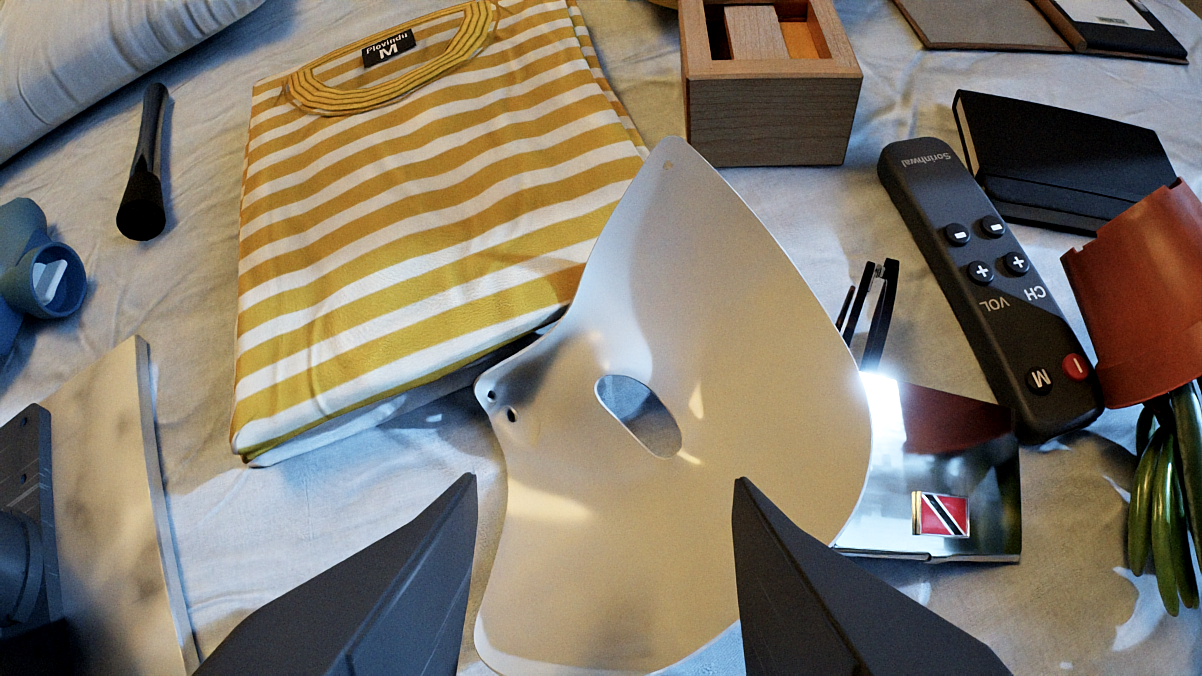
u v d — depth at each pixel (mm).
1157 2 357
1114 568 182
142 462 258
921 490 183
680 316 229
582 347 232
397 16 442
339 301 247
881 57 341
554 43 319
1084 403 199
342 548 236
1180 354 145
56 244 319
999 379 218
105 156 435
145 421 273
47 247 311
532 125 288
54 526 246
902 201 269
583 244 244
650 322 231
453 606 120
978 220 249
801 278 204
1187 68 313
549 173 267
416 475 248
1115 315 170
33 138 457
